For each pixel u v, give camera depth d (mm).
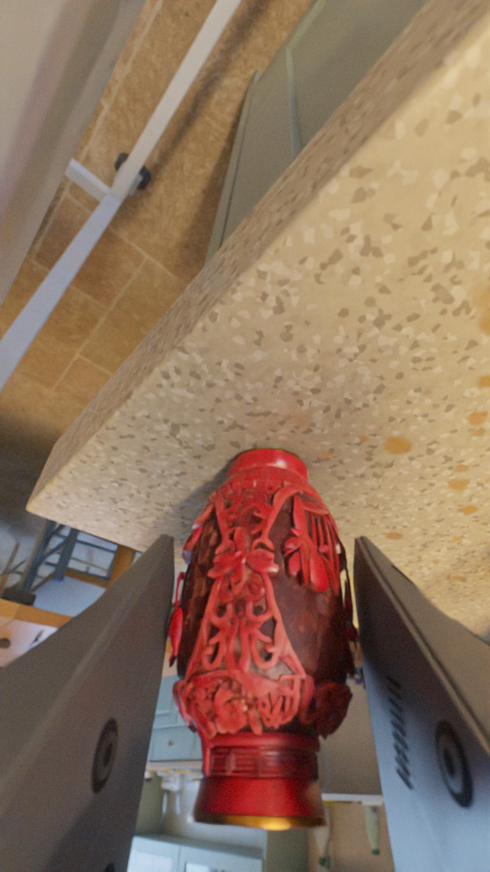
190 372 91
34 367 1290
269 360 87
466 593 184
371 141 58
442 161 59
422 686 57
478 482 119
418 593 70
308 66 402
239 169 377
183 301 102
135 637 69
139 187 839
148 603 75
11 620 763
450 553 154
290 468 105
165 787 2866
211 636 75
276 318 80
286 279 74
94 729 55
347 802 1953
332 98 276
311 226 67
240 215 285
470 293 75
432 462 113
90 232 634
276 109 377
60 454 135
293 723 70
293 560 80
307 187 69
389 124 57
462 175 61
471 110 55
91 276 1054
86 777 53
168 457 114
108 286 1074
